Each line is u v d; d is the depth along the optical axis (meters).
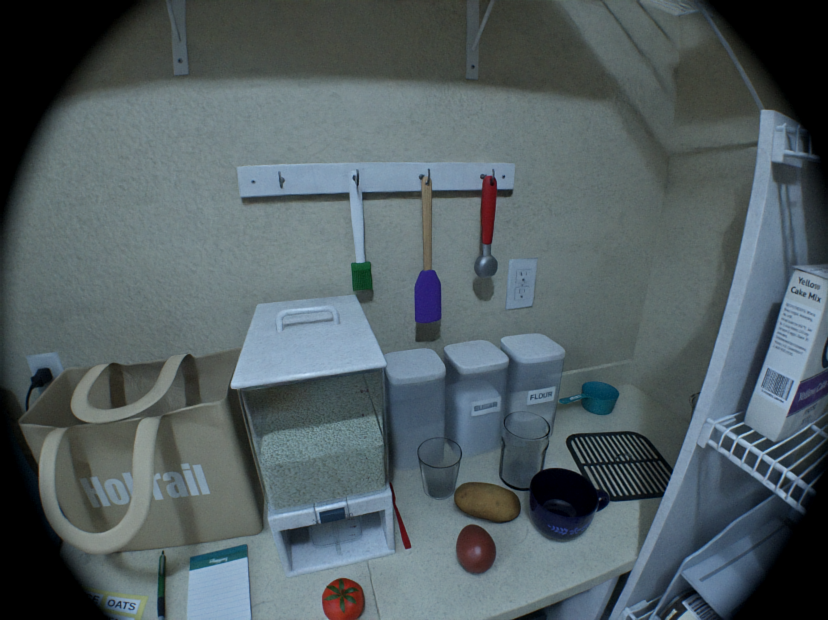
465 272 0.775
